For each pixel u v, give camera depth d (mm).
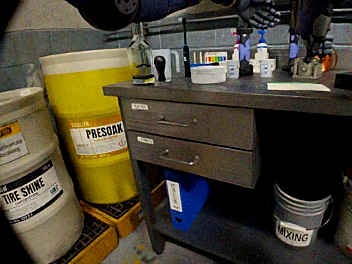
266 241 829
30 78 1109
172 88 585
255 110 517
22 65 1055
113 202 1175
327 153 1080
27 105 688
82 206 1165
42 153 746
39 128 745
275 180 797
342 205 734
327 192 761
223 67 654
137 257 999
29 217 690
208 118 565
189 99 557
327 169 1108
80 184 1146
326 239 809
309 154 1127
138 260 983
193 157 637
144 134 701
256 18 617
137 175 838
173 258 998
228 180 606
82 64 906
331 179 1116
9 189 624
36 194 717
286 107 451
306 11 329
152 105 640
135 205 1183
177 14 1196
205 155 613
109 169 1106
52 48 1209
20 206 660
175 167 687
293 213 708
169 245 1074
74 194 973
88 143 1029
